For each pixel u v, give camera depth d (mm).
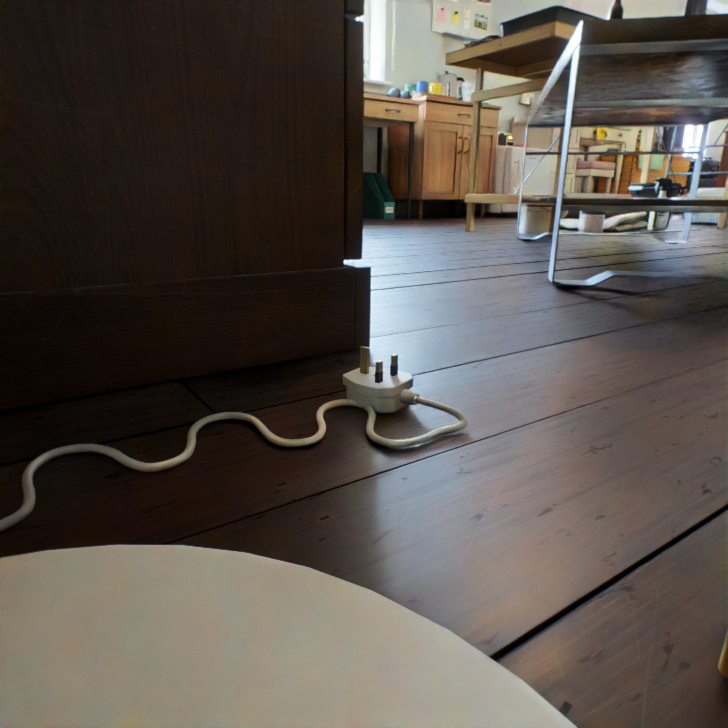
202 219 486
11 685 149
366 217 3888
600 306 862
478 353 602
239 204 501
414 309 827
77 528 283
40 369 437
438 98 3615
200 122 464
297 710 145
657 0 5283
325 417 425
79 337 447
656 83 1212
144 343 477
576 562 260
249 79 478
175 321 487
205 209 485
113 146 432
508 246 1854
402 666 163
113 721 139
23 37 384
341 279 574
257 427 398
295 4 483
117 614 178
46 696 146
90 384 461
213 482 328
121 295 456
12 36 381
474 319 767
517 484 331
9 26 379
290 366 550
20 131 397
